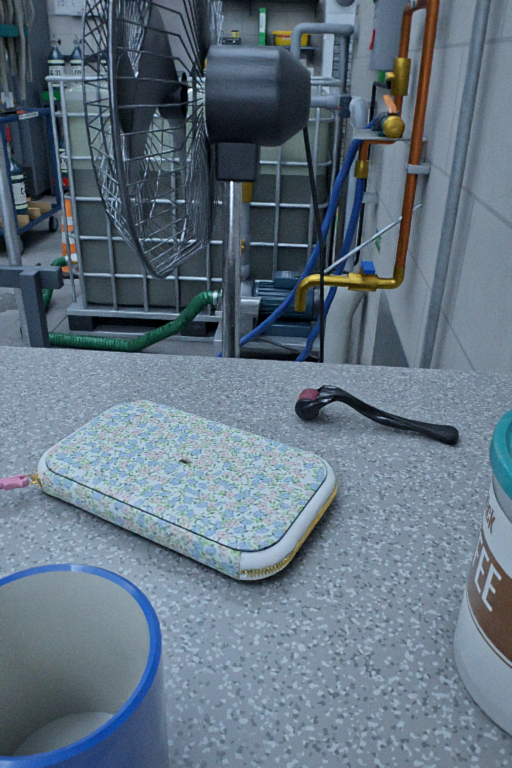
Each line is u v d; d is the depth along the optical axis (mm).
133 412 461
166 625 318
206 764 253
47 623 237
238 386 553
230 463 406
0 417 497
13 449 457
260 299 2327
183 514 360
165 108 717
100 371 574
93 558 360
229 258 812
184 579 347
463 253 888
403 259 1238
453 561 363
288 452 419
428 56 1054
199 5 629
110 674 252
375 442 476
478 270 811
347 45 3057
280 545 342
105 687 257
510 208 696
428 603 334
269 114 681
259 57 671
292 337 2442
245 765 253
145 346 2632
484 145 805
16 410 508
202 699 280
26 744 252
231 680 290
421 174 1219
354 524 391
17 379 556
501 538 243
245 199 2243
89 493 380
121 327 2872
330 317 2058
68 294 3327
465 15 919
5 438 470
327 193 2772
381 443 475
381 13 1437
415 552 370
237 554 335
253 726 269
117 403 522
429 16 1024
